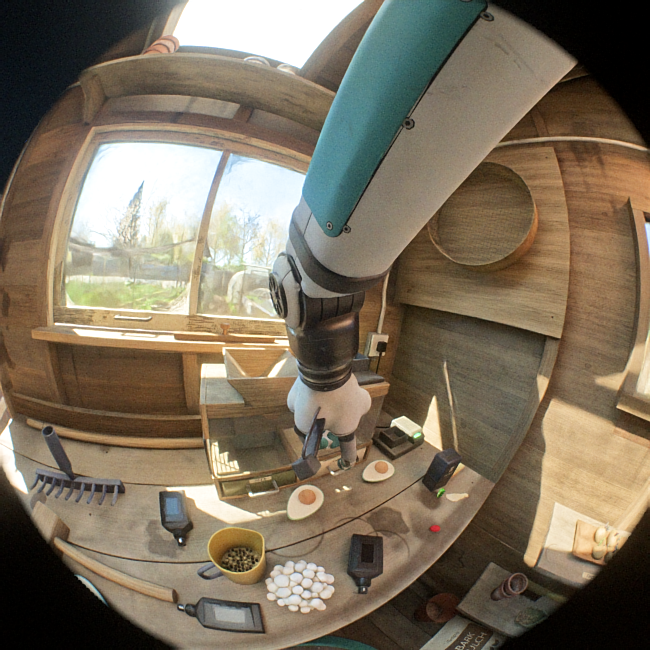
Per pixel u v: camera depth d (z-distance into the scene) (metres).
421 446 0.626
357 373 0.504
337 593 0.154
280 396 0.341
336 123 0.058
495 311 0.513
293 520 0.312
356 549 0.239
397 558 0.230
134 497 0.205
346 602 0.135
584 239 0.277
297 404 0.219
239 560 0.185
